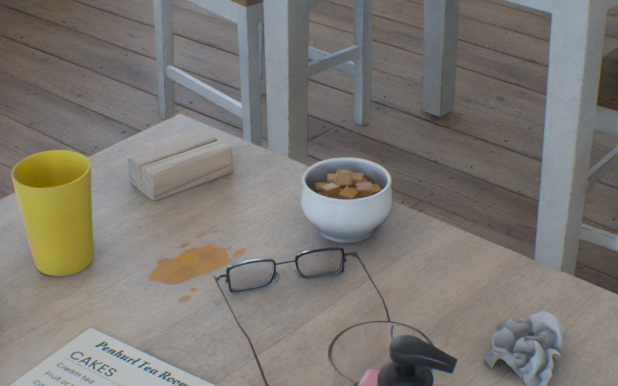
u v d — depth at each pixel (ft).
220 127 9.825
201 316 3.289
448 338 3.177
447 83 9.779
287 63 8.001
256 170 4.038
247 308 3.320
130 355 3.121
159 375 3.044
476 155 9.306
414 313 3.283
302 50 8.068
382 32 11.646
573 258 7.162
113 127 9.872
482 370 3.049
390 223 3.715
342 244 3.610
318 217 3.536
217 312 3.305
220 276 3.341
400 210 3.785
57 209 3.333
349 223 3.511
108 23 12.030
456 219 8.448
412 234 3.654
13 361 3.109
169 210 3.810
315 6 12.327
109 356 3.117
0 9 12.548
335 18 12.005
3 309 3.325
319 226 3.563
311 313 3.294
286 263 3.522
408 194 8.789
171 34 9.559
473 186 8.868
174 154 3.948
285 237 3.652
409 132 9.680
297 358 3.113
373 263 3.513
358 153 9.368
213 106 10.190
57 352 3.133
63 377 3.037
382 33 11.622
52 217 3.346
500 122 9.826
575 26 6.300
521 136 9.592
